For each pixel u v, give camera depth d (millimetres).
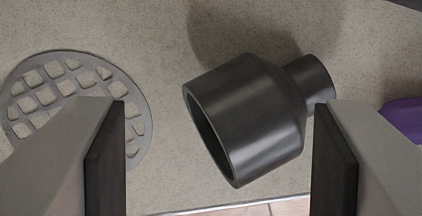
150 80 527
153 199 579
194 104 504
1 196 85
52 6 507
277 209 1579
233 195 570
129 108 541
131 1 499
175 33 507
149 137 550
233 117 450
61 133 111
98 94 537
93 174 104
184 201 577
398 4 475
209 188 569
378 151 104
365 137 111
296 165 551
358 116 122
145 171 567
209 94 457
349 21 491
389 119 496
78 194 100
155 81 527
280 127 455
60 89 539
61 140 107
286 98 456
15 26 517
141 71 525
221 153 511
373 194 95
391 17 486
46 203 83
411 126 494
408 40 493
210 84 462
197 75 522
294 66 483
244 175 462
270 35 501
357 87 514
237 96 454
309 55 488
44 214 80
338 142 112
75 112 123
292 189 562
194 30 505
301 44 502
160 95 533
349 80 512
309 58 485
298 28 497
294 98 464
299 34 499
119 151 128
